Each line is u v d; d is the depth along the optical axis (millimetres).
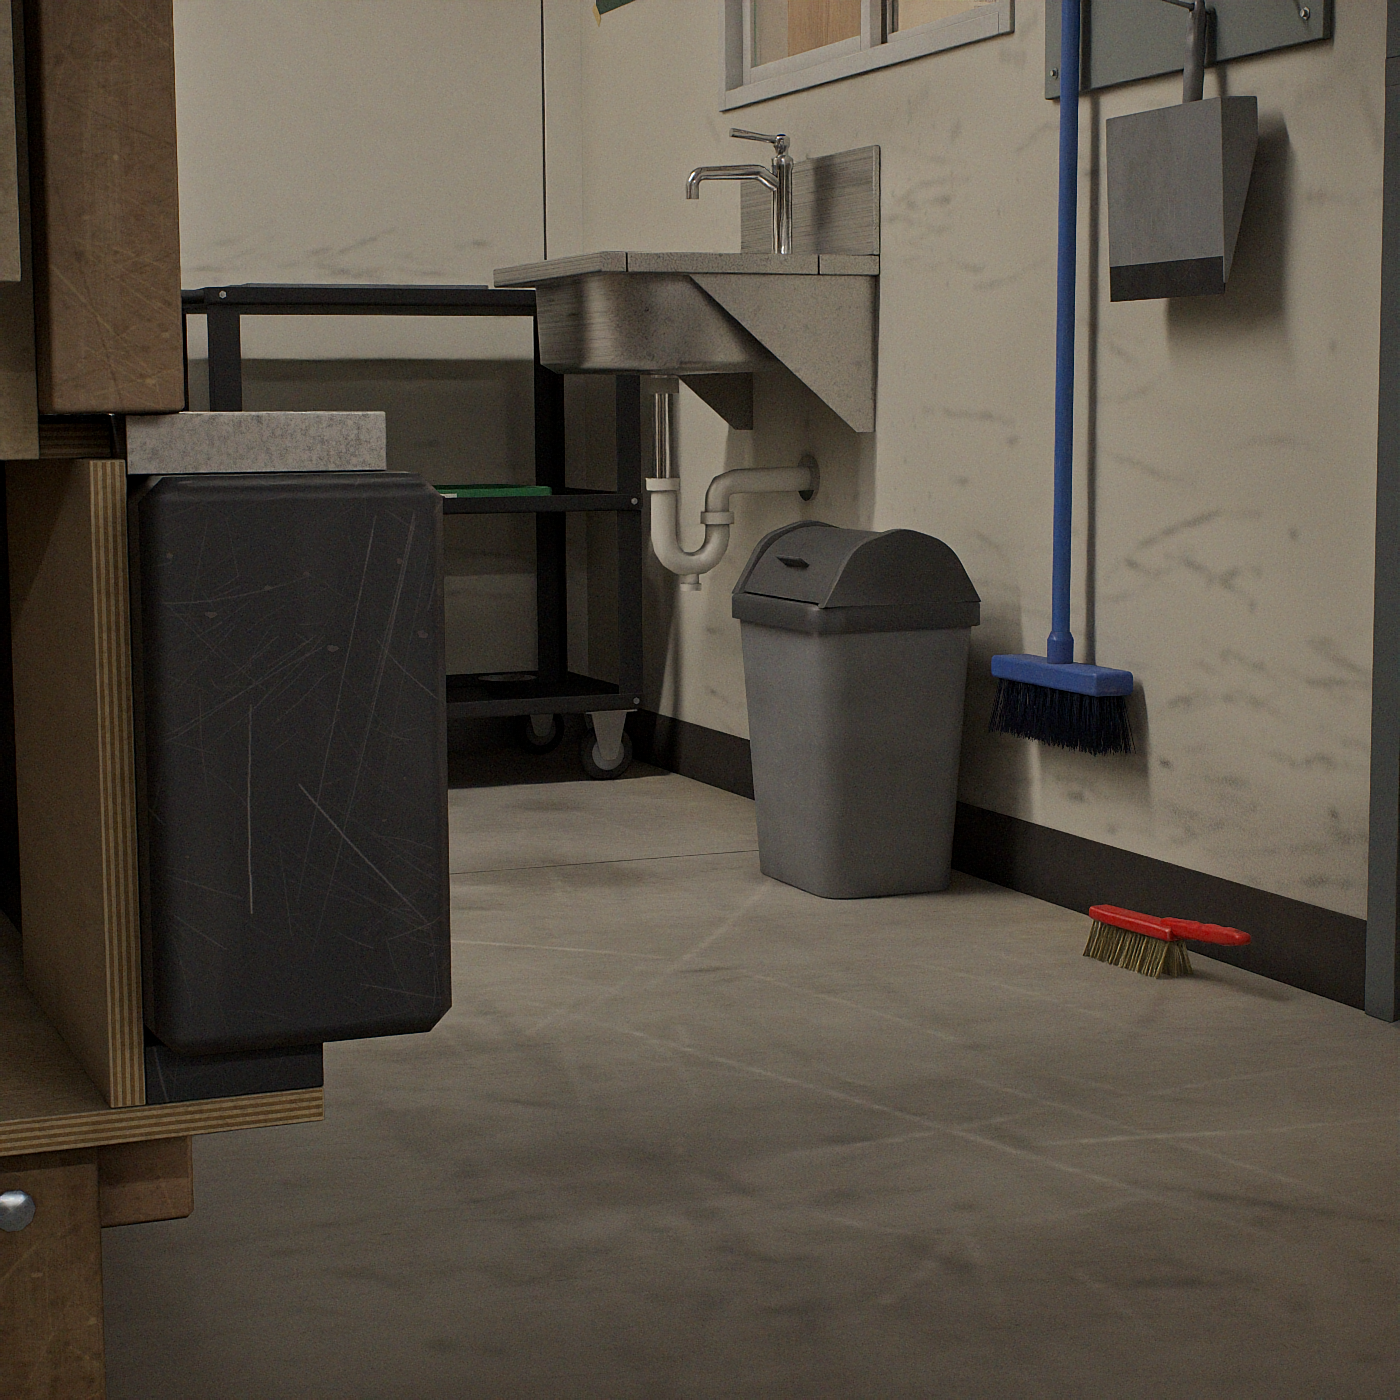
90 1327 1348
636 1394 1750
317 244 4830
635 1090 2526
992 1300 1928
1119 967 3059
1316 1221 2107
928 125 3676
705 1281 1974
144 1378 1785
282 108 4780
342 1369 1799
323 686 1262
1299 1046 2678
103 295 1221
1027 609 3482
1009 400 3499
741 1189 2205
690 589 4031
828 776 3460
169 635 1233
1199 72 2985
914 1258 2024
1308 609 2894
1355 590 2813
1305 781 2916
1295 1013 2823
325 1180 2240
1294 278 2888
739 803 4339
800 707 3493
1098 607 3312
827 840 3479
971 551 3620
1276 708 2960
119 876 1274
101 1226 1438
